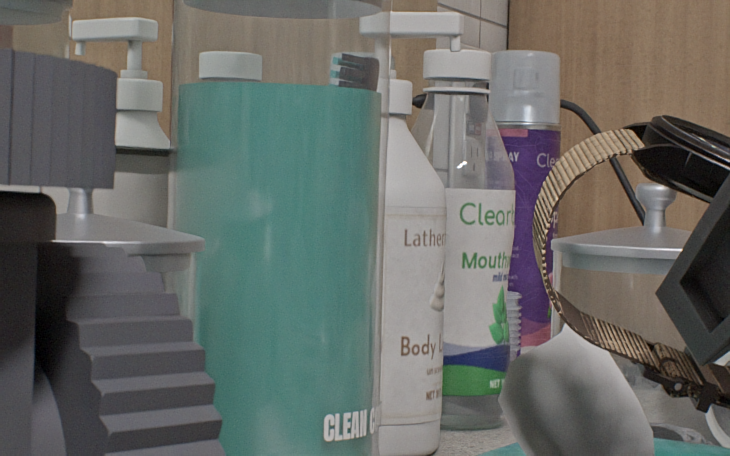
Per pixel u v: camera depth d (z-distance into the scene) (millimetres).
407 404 731
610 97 1158
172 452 76
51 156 67
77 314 76
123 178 701
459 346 826
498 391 840
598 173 1163
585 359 403
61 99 67
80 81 68
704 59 1124
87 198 513
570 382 395
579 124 1169
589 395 401
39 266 78
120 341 77
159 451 76
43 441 75
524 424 381
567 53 1173
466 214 824
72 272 80
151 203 724
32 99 65
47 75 66
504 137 998
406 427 732
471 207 825
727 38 1116
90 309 77
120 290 80
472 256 827
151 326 78
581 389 398
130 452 74
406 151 742
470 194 824
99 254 83
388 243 725
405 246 728
